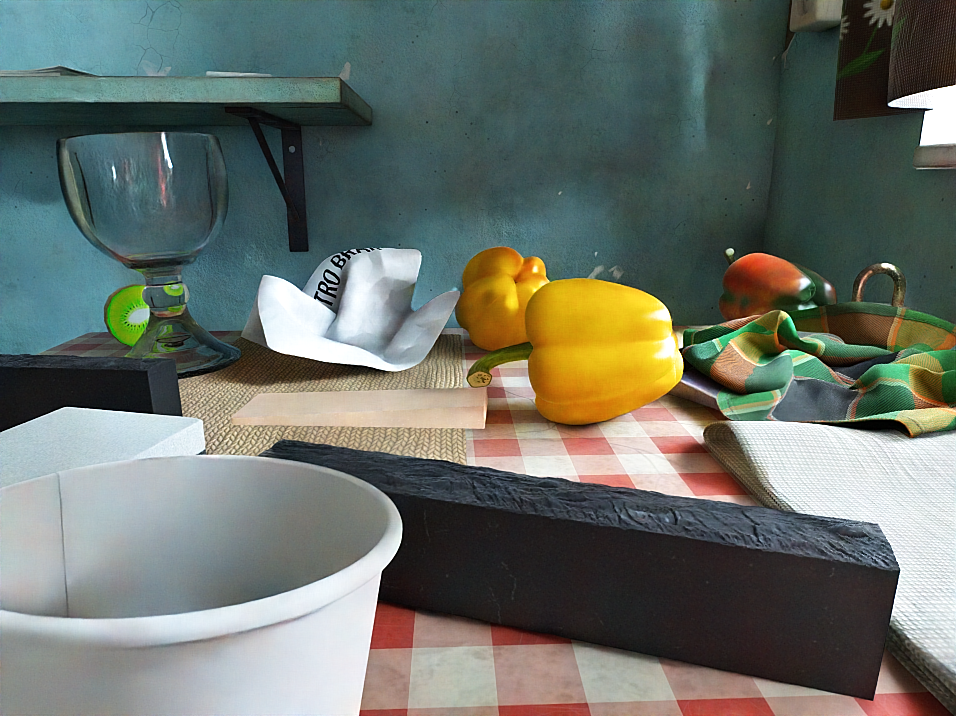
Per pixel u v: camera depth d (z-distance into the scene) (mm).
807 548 186
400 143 846
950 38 446
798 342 451
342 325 539
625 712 185
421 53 822
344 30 812
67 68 611
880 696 191
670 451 364
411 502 216
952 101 590
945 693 188
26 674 85
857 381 411
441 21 814
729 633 196
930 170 584
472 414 388
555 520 203
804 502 288
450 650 210
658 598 200
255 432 386
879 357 449
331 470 149
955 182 555
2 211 847
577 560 204
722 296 612
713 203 880
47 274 869
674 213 882
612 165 863
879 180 653
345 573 100
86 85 585
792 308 558
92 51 807
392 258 573
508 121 845
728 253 623
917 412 345
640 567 198
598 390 365
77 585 138
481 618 221
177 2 797
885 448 329
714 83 842
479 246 881
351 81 826
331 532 147
